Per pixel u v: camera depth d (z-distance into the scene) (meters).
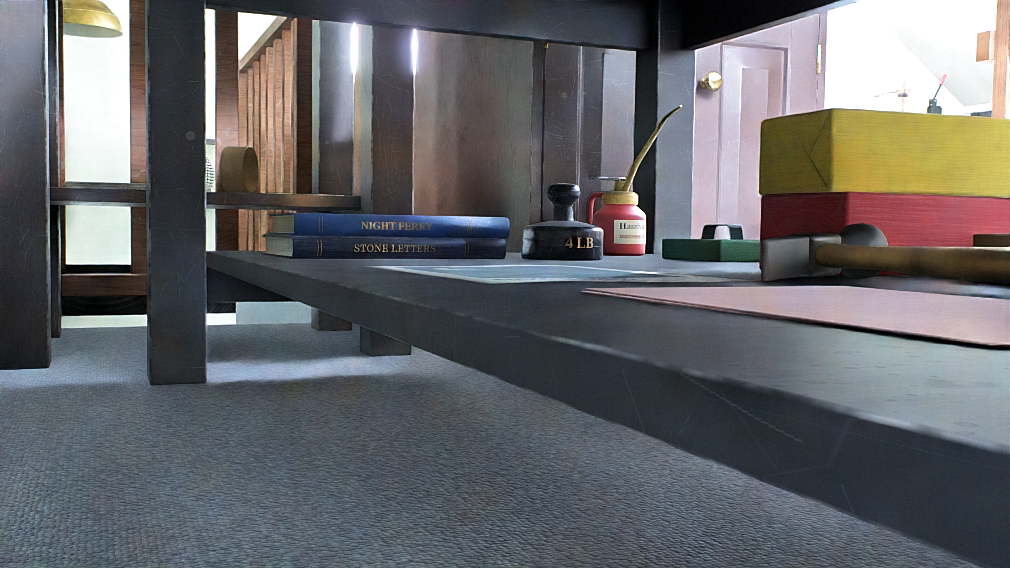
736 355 0.235
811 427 0.175
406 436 0.892
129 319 4.781
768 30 1.704
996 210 0.773
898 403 0.171
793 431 0.179
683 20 1.400
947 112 6.724
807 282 0.611
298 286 0.628
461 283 0.538
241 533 0.603
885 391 0.184
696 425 0.208
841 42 2.240
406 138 1.447
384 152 1.435
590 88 1.585
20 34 1.245
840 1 1.107
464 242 0.991
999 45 2.161
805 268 0.631
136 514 0.640
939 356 0.240
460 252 0.989
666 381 0.219
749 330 0.298
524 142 1.570
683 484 0.737
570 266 0.814
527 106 1.558
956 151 0.751
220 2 1.180
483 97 1.737
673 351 0.241
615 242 1.243
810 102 1.747
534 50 1.539
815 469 0.174
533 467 0.782
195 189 1.161
